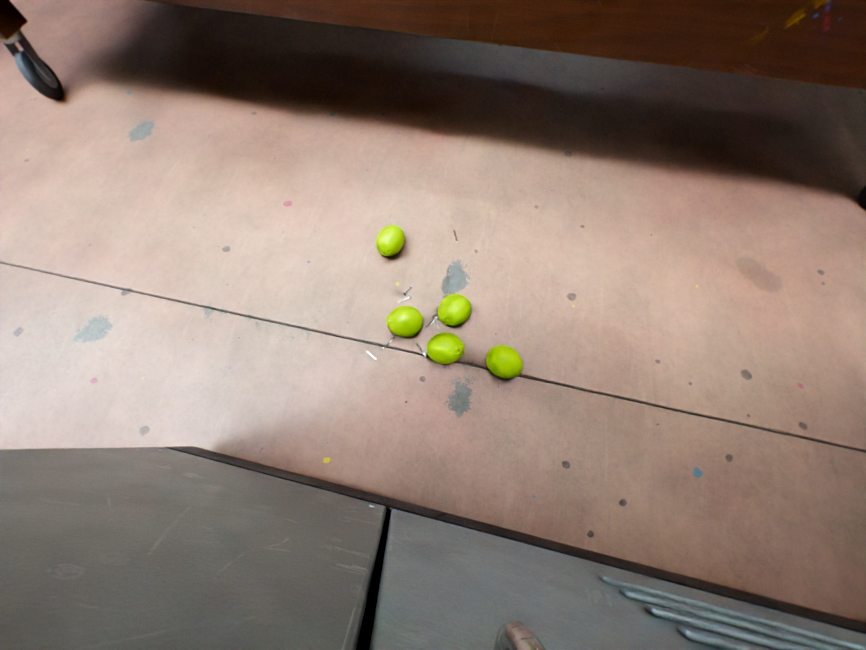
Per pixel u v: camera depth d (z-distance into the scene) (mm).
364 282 625
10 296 622
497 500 485
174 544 165
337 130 781
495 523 474
